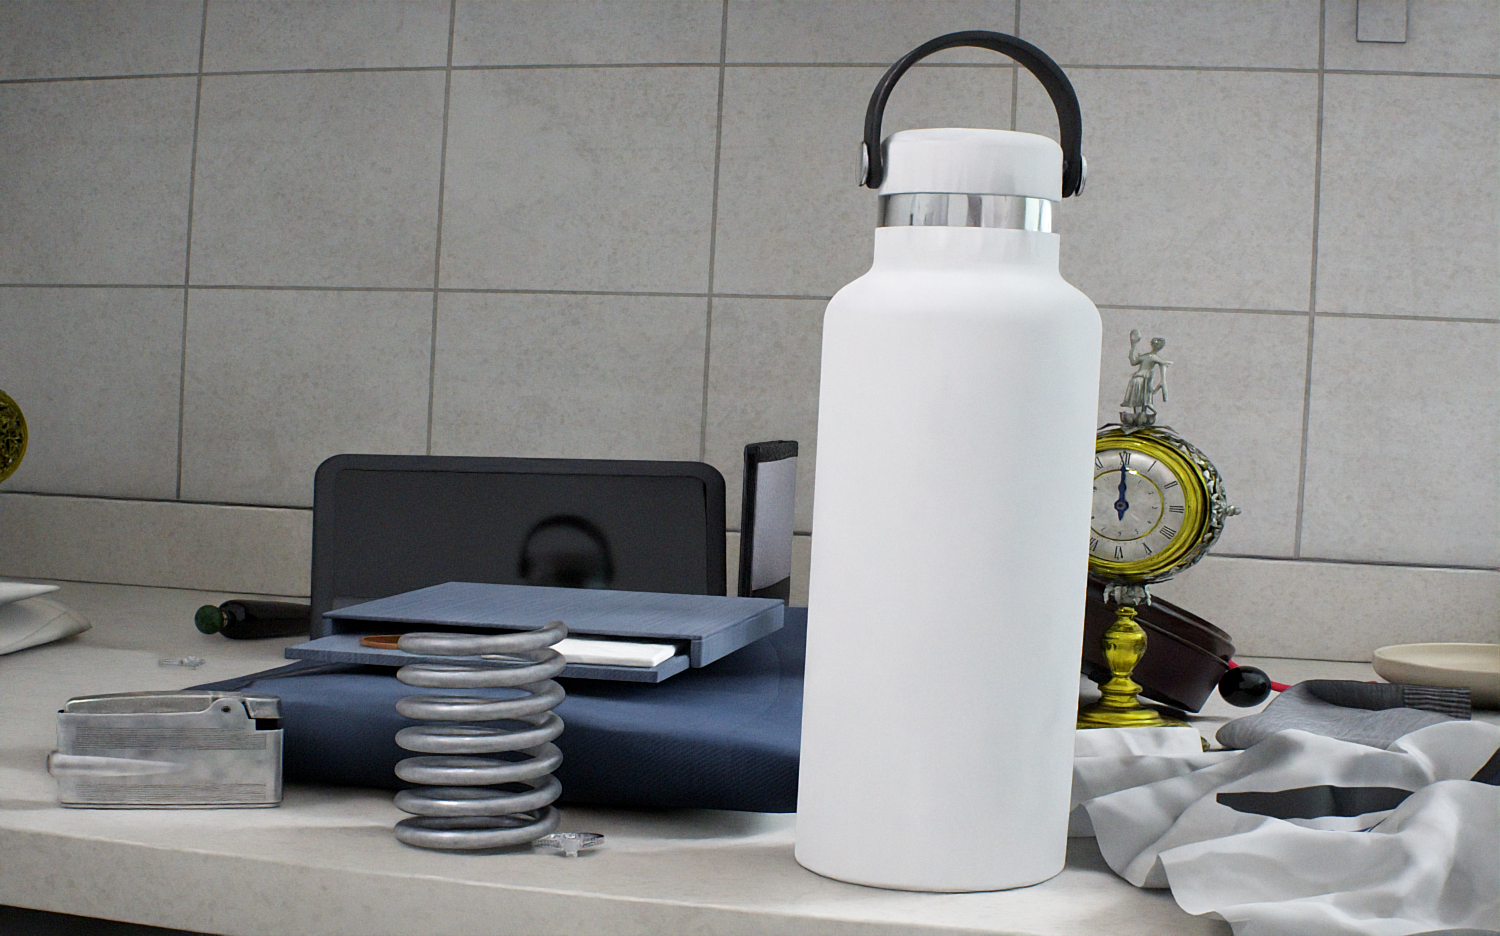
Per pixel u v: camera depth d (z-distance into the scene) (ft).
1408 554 3.780
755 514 3.413
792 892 2.036
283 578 4.293
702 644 2.568
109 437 4.399
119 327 4.376
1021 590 2.030
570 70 4.098
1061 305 2.027
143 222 4.347
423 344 4.211
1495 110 3.684
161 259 4.342
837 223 3.992
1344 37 3.739
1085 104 3.863
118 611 3.959
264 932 2.095
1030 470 2.021
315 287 4.260
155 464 4.376
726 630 2.677
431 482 3.483
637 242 4.089
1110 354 3.887
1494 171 3.693
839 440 2.064
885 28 3.943
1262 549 3.844
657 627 2.628
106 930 2.520
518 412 4.172
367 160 4.214
